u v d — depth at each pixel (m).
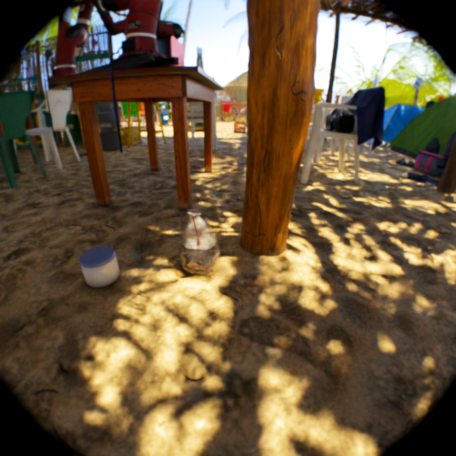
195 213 0.887
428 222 1.376
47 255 0.979
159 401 0.492
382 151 4.092
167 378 0.545
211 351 0.614
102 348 0.604
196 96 1.353
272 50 0.610
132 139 3.844
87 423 0.431
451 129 2.949
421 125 3.683
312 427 0.448
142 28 0.888
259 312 0.739
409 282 0.870
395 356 0.588
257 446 0.419
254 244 0.960
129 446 0.403
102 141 3.330
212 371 0.566
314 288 0.836
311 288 0.834
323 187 1.942
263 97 0.675
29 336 0.613
